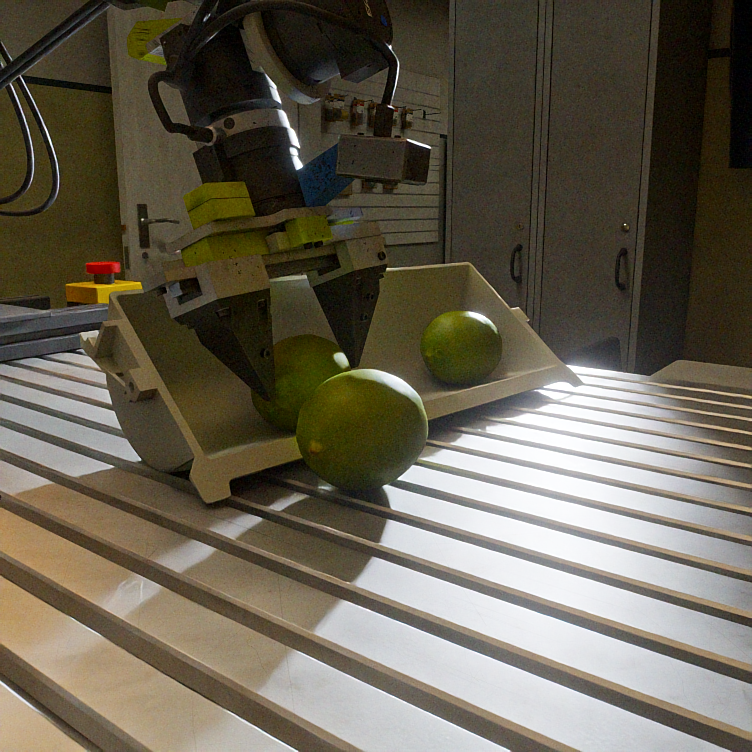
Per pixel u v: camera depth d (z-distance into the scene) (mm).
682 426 483
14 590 275
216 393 474
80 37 2637
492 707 211
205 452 423
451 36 2072
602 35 1818
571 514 345
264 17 391
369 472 351
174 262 400
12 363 694
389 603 270
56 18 2556
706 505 361
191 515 345
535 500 362
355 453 347
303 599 270
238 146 416
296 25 383
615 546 321
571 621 263
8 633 247
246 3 366
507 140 2026
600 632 257
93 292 854
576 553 305
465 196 2138
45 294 2670
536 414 522
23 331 703
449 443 450
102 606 265
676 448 439
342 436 346
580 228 1944
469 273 636
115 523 336
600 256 1925
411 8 4183
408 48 4211
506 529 329
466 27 2038
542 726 202
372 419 348
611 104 1836
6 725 202
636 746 194
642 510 349
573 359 1210
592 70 1849
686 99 1987
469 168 2113
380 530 328
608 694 221
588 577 294
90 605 267
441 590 276
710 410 521
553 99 1925
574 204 1942
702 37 2038
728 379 1382
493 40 1997
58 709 220
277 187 423
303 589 277
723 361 2256
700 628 249
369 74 404
